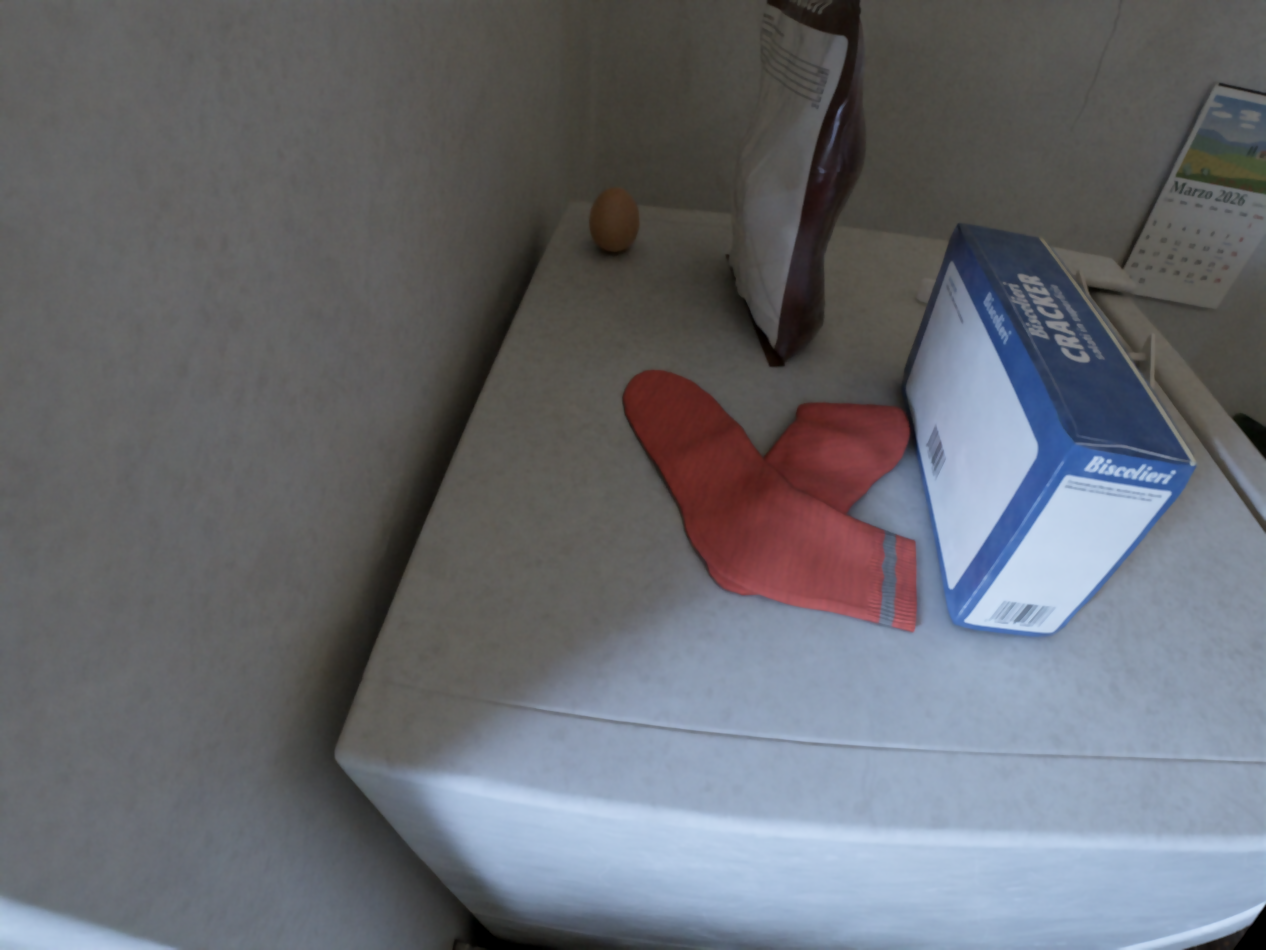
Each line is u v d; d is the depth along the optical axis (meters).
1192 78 0.687
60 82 0.127
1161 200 0.792
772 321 0.427
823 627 0.287
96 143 0.140
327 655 0.295
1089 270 0.536
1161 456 0.199
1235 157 0.727
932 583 0.303
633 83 0.851
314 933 0.296
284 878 0.264
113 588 0.164
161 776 0.183
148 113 0.155
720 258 0.543
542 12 0.550
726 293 0.500
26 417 0.133
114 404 0.159
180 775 0.193
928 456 0.346
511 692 0.265
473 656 0.277
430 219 0.365
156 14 0.149
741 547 0.315
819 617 0.291
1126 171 0.789
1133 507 0.213
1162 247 0.837
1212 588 0.292
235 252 0.202
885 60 0.766
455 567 0.312
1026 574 0.249
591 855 0.281
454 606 0.296
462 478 0.355
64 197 0.134
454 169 0.393
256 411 0.225
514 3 0.471
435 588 0.303
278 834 0.258
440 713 0.258
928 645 0.278
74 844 0.148
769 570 0.304
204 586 0.204
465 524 0.332
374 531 0.337
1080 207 0.841
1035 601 0.259
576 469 0.360
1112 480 0.208
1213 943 1.184
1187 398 0.422
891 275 0.530
